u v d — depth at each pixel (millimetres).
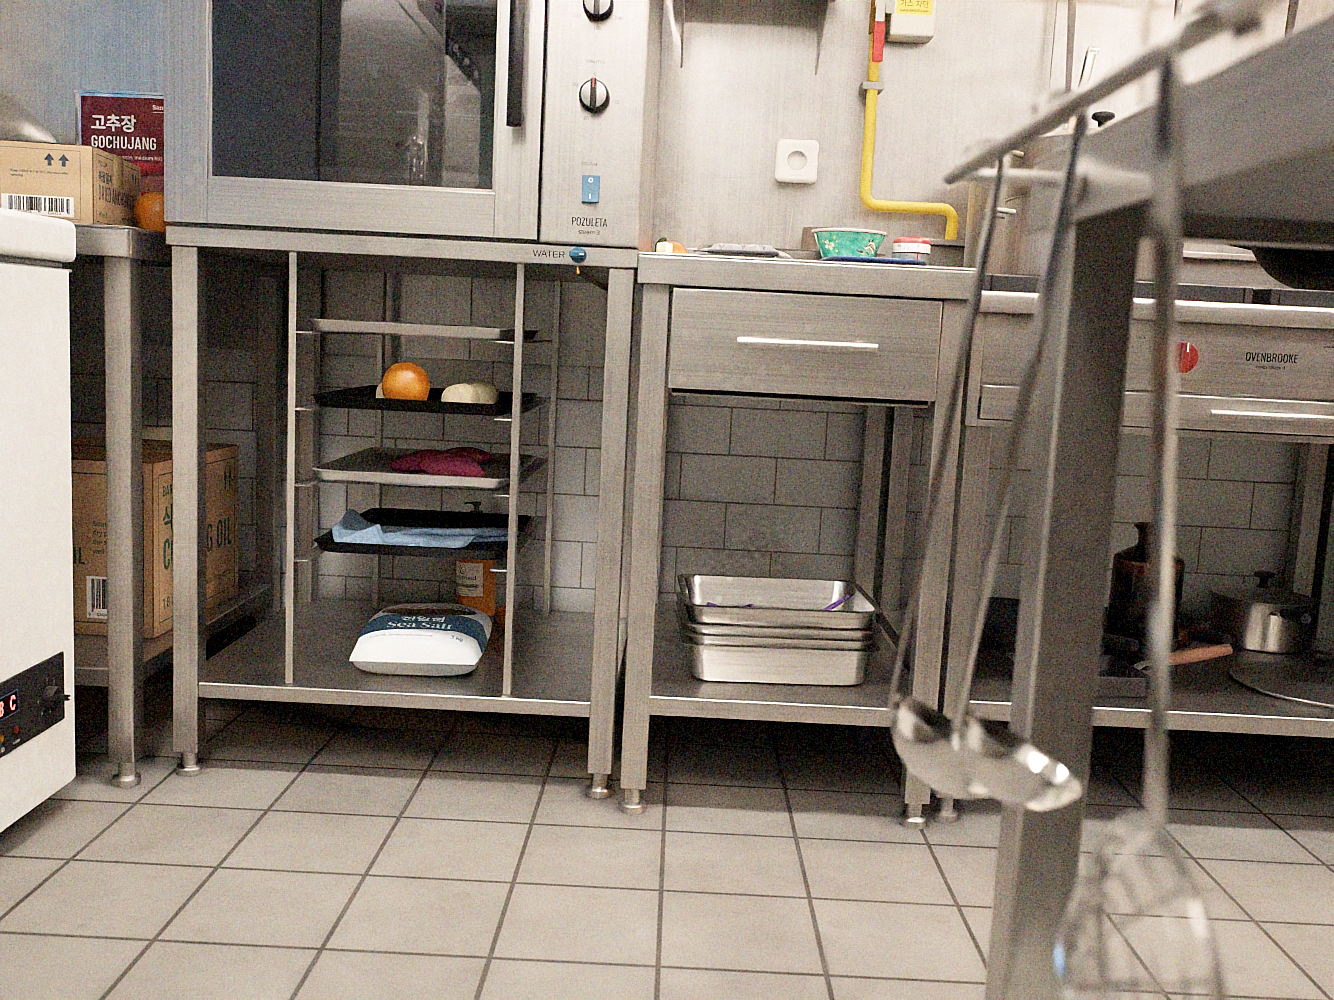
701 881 1677
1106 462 707
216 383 2542
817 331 1781
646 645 1864
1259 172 560
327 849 1718
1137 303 1776
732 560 2579
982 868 1765
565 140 1806
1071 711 726
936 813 1933
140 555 1883
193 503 1902
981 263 600
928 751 608
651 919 1561
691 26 2438
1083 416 704
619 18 1783
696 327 1782
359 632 2309
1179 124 337
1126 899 1687
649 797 1971
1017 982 749
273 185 1819
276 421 2487
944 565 1843
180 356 1873
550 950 1470
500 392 2326
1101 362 700
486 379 2535
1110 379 701
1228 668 2188
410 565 2587
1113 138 606
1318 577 2520
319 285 2478
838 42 2439
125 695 1881
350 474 1968
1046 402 722
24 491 1624
